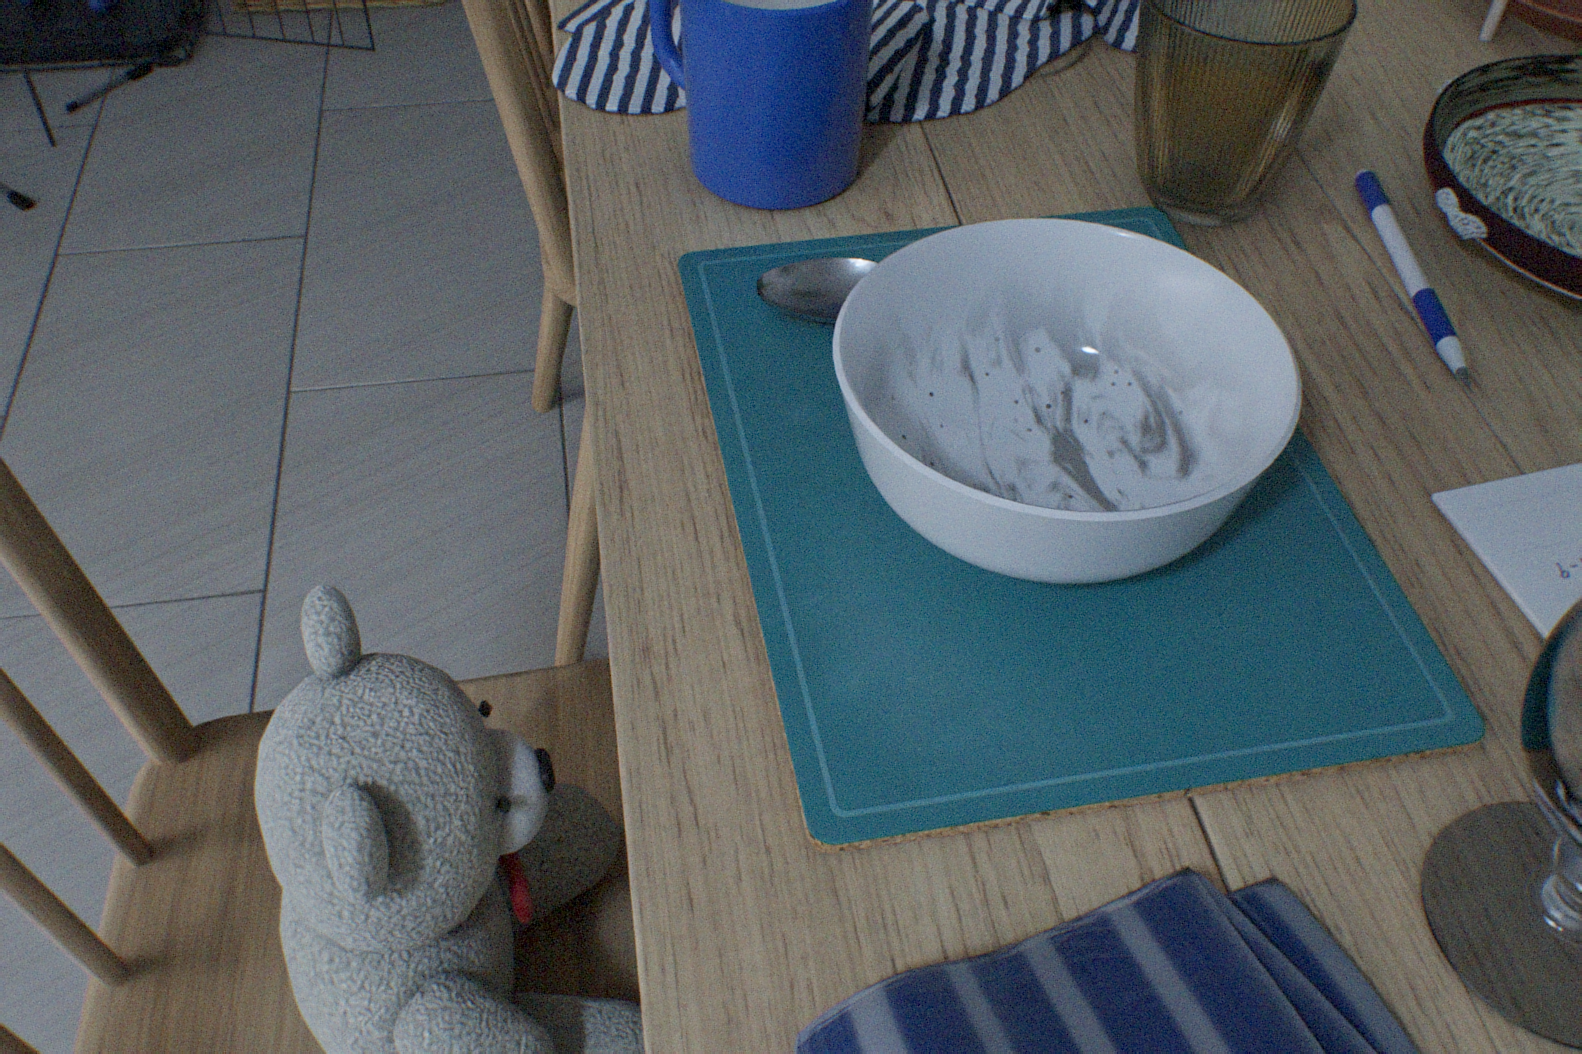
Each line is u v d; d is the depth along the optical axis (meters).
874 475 0.483
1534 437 0.569
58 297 1.810
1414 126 0.722
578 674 0.859
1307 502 0.534
